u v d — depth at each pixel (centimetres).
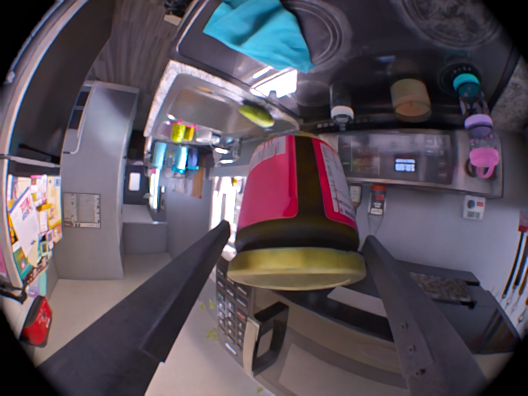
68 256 89.6
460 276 22.1
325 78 34.3
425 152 29.9
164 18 18.4
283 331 25.3
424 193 39.3
